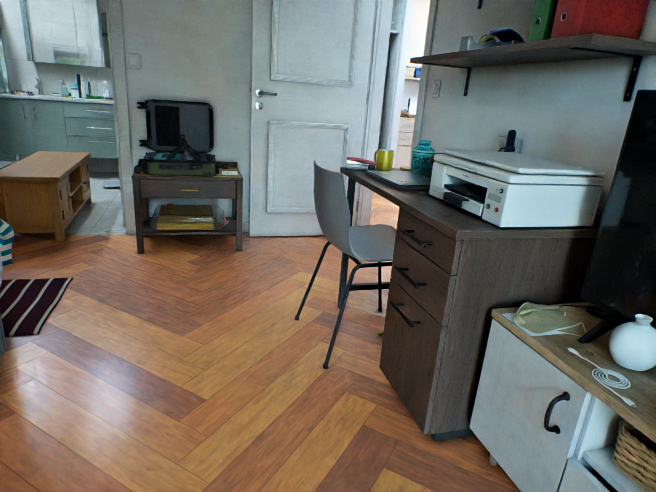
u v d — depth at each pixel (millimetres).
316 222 3536
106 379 1679
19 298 2223
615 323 1141
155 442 1401
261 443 1429
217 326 2111
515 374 1205
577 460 1032
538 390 1124
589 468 1062
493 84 1933
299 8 2991
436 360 1355
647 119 1056
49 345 1864
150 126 3086
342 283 2337
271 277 2717
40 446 1353
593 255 1210
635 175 1089
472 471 1381
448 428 1465
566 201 1286
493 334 1291
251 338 2031
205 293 2440
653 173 1046
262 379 1747
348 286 1805
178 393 1632
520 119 1778
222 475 1300
